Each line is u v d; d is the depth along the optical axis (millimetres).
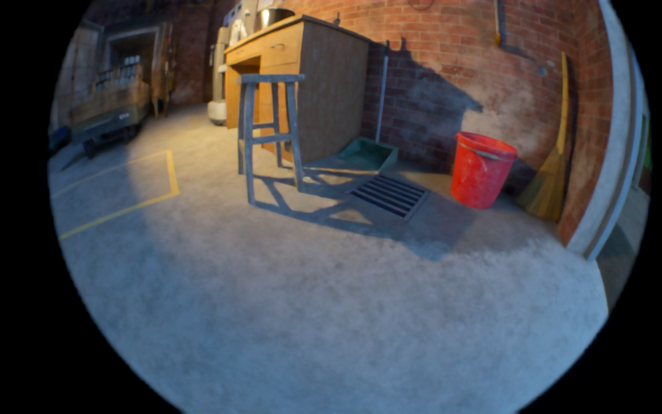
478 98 874
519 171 798
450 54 900
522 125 743
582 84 394
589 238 280
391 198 795
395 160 1176
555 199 559
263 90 1058
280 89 948
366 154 1268
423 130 1125
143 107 1362
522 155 773
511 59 686
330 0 1264
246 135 590
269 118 1071
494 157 596
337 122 1161
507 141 818
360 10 1146
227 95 1523
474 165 687
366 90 1299
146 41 1691
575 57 389
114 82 846
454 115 986
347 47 1028
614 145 182
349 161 1134
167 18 1575
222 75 1749
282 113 978
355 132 1338
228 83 1491
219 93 1793
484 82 827
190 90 4069
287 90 638
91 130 517
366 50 1171
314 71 906
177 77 3589
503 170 632
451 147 1040
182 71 3654
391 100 1207
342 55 1019
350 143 1232
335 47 958
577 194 413
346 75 1098
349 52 1055
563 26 370
